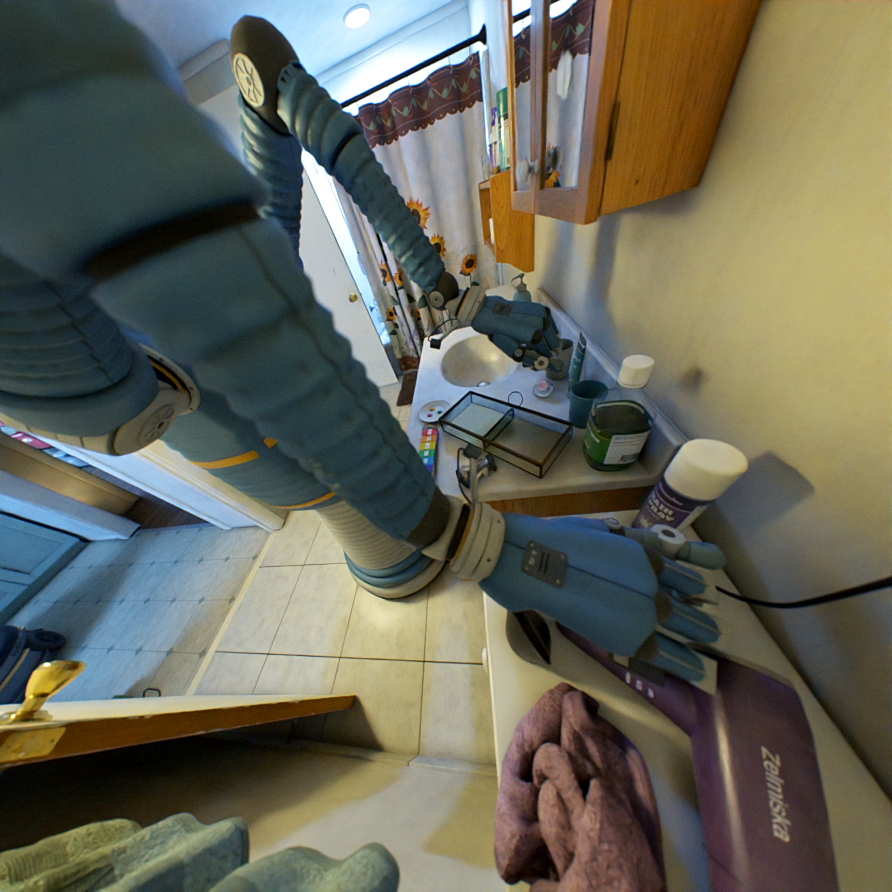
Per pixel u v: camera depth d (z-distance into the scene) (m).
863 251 0.192
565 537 0.260
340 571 1.333
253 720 0.593
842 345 0.211
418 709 0.889
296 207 0.541
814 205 0.214
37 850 0.208
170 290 0.088
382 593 1.093
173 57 1.305
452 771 0.713
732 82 0.256
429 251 0.504
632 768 0.255
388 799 0.545
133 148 0.071
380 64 1.807
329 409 0.140
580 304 0.696
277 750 0.813
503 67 1.033
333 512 0.821
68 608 1.650
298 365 0.124
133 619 1.460
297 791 0.557
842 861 0.208
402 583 1.091
